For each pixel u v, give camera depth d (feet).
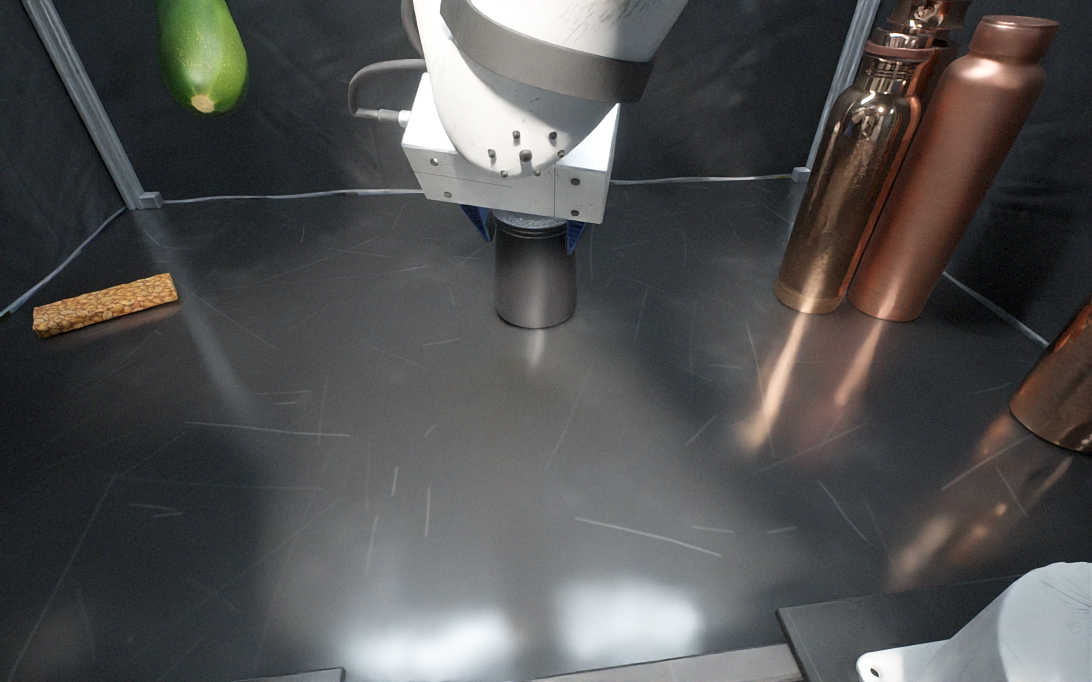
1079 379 1.303
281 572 1.103
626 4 0.581
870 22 2.337
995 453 1.376
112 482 1.270
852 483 1.297
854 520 1.217
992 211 1.858
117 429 1.399
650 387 1.552
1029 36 1.315
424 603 1.057
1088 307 1.280
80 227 2.148
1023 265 1.787
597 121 0.775
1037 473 1.328
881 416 1.473
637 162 2.680
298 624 1.023
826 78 2.559
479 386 1.545
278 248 2.162
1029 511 1.241
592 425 1.433
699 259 2.138
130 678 0.947
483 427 1.422
